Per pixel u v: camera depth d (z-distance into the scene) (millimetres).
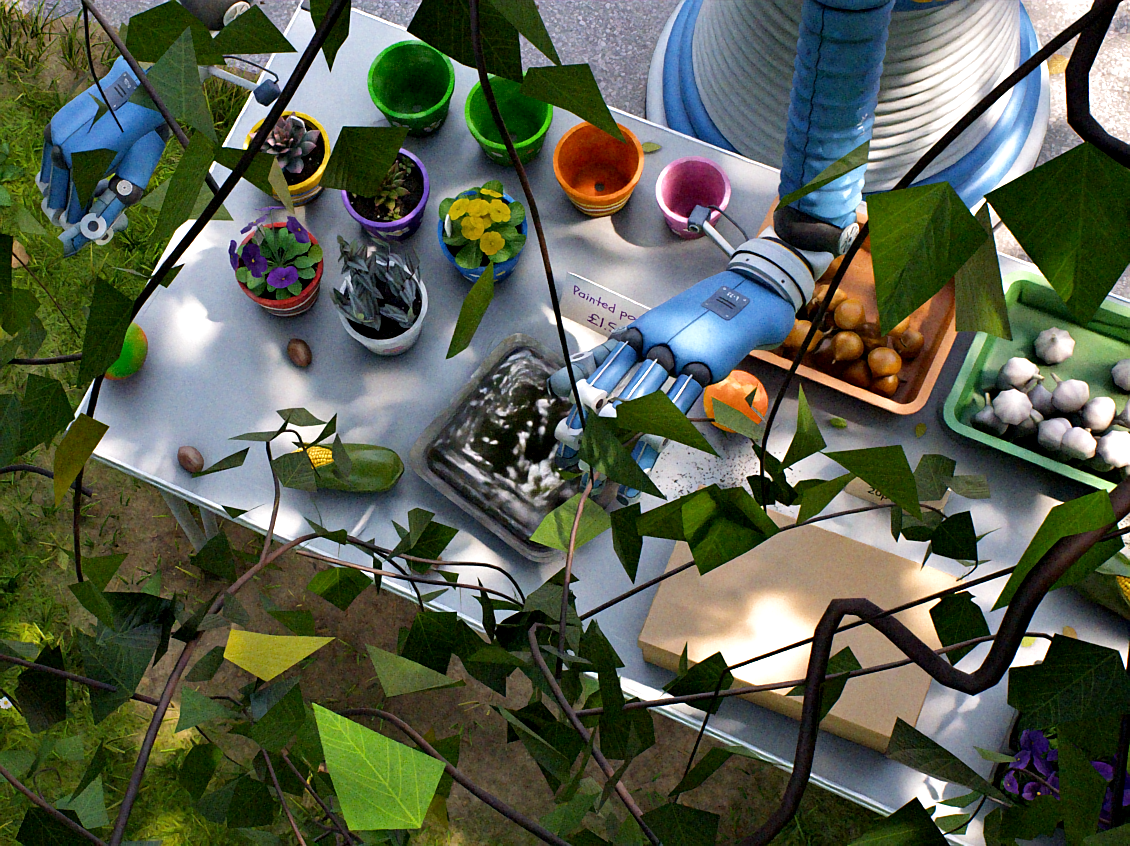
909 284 559
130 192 2482
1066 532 549
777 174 2786
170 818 3313
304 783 1387
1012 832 1342
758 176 2788
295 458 1282
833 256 2265
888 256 554
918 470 1528
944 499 2581
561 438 2185
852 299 2646
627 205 2794
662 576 1297
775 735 2564
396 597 3384
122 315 847
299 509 2711
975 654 2570
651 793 3250
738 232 2767
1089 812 676
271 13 3731
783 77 3091
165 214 800
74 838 1034
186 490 2734
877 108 3067
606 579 2643
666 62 3424
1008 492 2627
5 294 1613
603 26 3657
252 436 1318
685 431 826
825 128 2162
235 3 2434
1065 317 2677
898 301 564
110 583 3439
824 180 568
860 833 3202
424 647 1295
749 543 708
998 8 3005
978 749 1322
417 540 1452
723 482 2666
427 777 628
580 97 704
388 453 2668
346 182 779
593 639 1318
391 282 2681
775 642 2482
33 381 910
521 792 3270
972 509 2624
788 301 2231
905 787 2531
